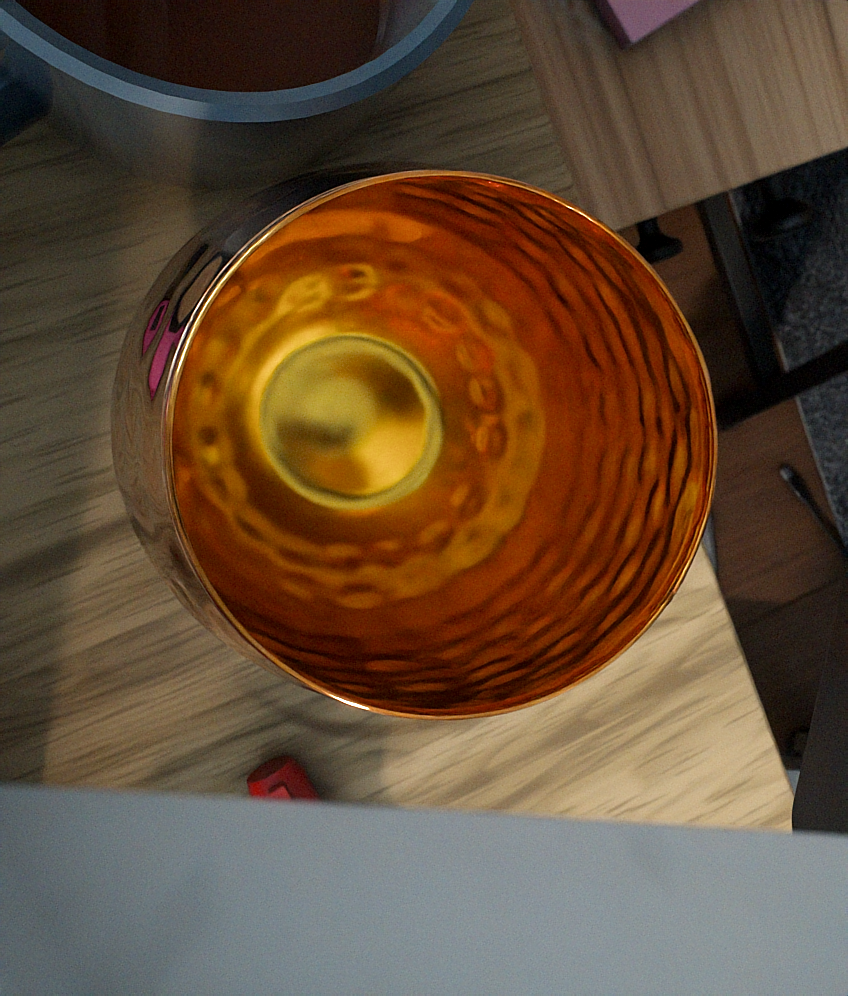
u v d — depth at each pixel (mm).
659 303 182
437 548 272
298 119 177
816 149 452
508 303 262
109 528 255
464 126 274
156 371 163
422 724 287
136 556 257
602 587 223
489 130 276
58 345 247
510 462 275
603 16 412
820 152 453
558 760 302
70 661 255
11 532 248
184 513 243
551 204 171
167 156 209
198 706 266
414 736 286
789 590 1177
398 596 264
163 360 162
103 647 257
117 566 256
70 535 252
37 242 243
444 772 290
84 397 250
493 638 239
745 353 1015
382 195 232
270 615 244
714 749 319
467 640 242
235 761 271
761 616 1168
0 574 248
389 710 167
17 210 241
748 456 1141
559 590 242
